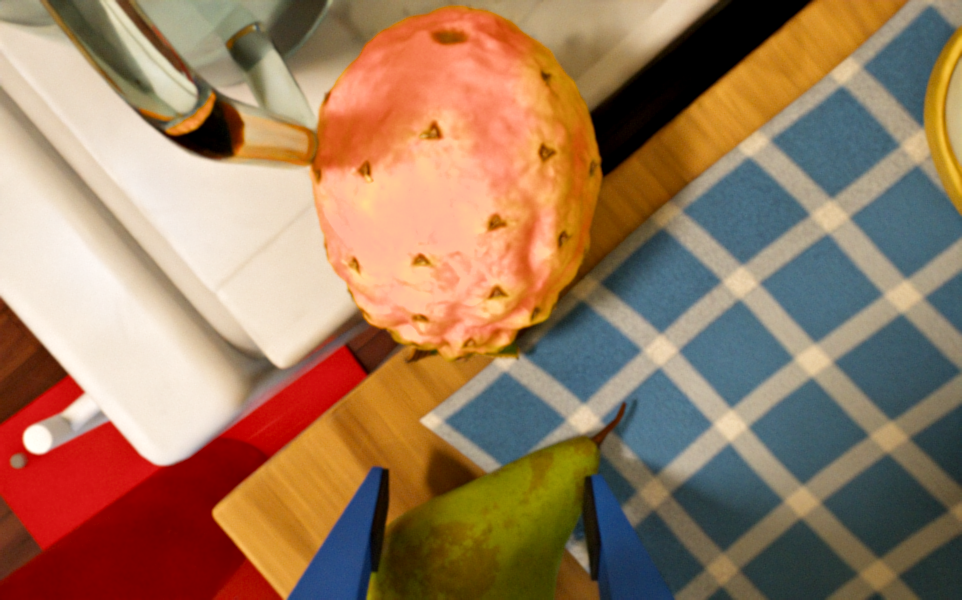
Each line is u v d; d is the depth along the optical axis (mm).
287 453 330
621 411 310
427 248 236
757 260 311
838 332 312
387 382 325
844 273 310
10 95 360
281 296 345
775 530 320
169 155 342
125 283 353
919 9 299
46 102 345
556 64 257
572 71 329
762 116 307
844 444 315
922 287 308
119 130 342
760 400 316
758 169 307
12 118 353
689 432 318
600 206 314
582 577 328
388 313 261
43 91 343
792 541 320
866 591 320
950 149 295
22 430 1229
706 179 308
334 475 330
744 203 308
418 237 236
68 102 342
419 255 237
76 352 356
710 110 308
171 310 355
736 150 307
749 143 306
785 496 319
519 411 320
